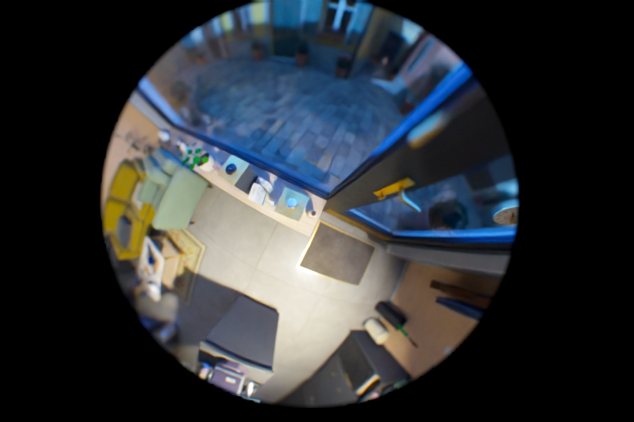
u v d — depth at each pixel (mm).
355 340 814
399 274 1305
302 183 861
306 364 782
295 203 655
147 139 630
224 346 307
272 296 1051
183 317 673
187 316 703
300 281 1140
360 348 672
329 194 831
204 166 689
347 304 1131
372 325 946
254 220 1217
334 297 1138
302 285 1132
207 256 1026
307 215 813
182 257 935
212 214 1146
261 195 734
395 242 1125
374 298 1183
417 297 834
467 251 362
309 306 1076
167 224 631
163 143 764
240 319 617
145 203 638
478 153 88
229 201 1214
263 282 1078
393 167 287
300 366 758
